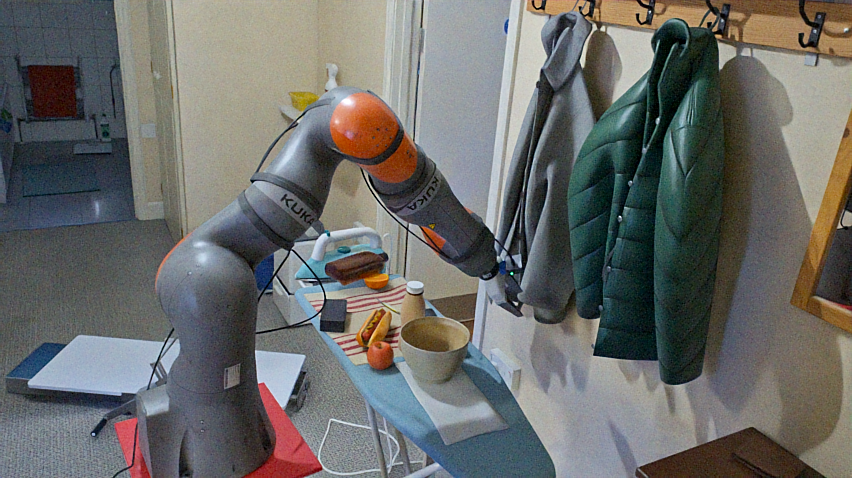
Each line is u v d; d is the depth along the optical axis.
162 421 1.246
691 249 1.324
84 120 6.232
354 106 1.214
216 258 1.193
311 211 1.241
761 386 1.453
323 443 2.575
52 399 2.717
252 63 3.587
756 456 1.342
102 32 6.041
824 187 1.283
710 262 1.393
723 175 1.373
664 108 1.405
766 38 1.333
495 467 1.279
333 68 3.356
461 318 3.524
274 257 3.464
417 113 3.013
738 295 1.478
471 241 1.450
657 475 1.291
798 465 1.326
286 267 3.275
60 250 4.014
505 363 2.297
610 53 1.738
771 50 1.347
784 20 1.297
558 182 1.809
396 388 1.493
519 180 1.858
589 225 1.630
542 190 1.851
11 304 3.390
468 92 3.045
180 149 3.637
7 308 3.351
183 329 1.170
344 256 2.003
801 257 1.339
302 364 2.903
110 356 2.853
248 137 3.723
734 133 1.441
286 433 1.431
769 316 1.416
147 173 4.462
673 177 1.328
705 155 1.321
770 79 1.355
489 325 2.424
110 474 2.357
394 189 1.329
